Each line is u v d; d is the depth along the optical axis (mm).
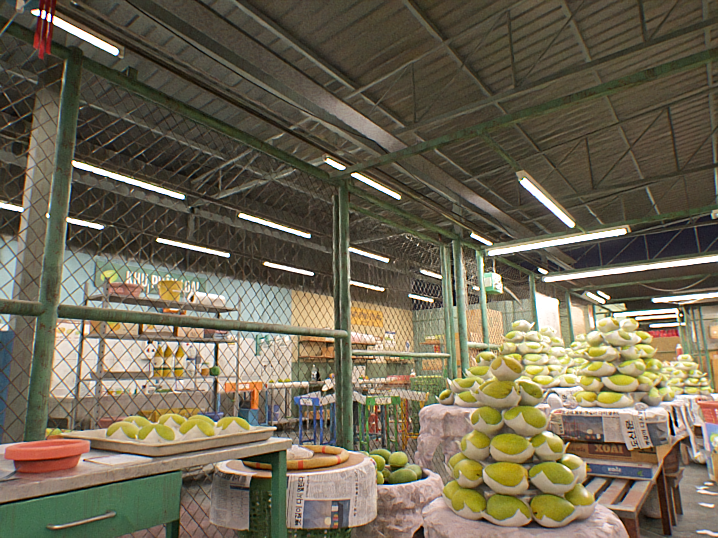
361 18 5349
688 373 5037
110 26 5077
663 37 4304
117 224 6060
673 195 11710
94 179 6914
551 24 5741
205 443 1372
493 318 5123
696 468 4675
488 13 5457
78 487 1058
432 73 6385
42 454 1079
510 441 1689
